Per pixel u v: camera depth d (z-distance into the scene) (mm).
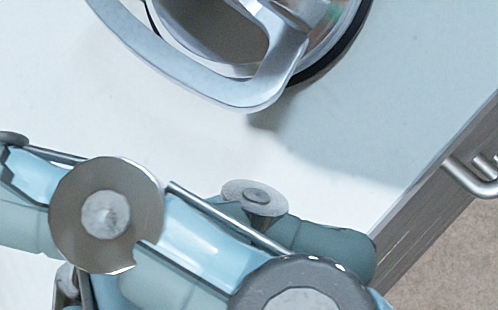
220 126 426
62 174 141
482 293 1085
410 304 1117
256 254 137
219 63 400
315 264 130
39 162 142
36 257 463
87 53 452
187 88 372
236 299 130
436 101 389
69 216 136
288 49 373
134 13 442
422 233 818
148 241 134
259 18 379
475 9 383
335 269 130
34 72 463
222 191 195
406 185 394
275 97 368
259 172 419
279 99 415
